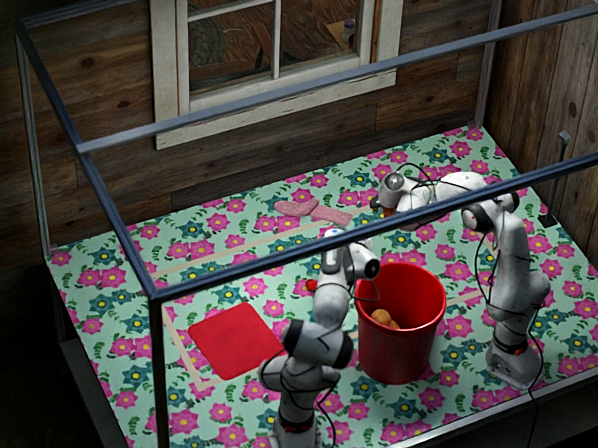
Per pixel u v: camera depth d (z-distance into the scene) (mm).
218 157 5608
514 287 4757
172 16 5000
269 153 5712
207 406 4898
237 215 5544
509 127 5952
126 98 5201
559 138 5584
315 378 4298
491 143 5881
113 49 5020
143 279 3830
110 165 5388
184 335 5115
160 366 3998
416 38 5626
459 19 5658
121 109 5225
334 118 5741
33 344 5878
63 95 5057
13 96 4964
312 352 4240
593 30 5127
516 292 4762
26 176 5247
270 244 5442
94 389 5541
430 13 5570
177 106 5303
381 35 5500
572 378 5033
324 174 5719
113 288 5260
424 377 5016
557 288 5329
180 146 5478
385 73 5654
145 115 5293
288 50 7398
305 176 5707
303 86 4381
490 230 4705
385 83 5690
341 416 4886
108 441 5370
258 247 5429
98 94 5123
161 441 4230
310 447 4707
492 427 5473
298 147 5759
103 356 5035
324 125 5742
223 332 5126
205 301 5231
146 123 5321
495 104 6013
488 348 5086
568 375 5038
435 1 5528
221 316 5178
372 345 4866
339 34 5967
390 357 4866
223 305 5221
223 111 4289
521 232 4696
